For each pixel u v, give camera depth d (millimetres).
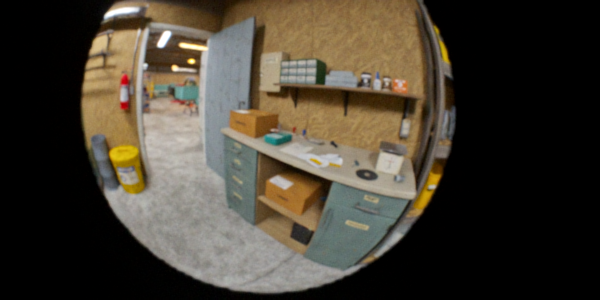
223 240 940
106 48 929
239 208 1227
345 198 590
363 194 530
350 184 560
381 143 654
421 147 571
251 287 389
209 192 1631
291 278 525
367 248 419
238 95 1636
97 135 941
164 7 1473
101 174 743
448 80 369
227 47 1765
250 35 1486
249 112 1250
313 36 1175
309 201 901
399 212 369
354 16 910
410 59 662
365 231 480
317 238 670
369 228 469
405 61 694
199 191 1608
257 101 1668
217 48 1927
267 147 941
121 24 1038
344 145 1020
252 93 1720
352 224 544
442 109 320
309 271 589
